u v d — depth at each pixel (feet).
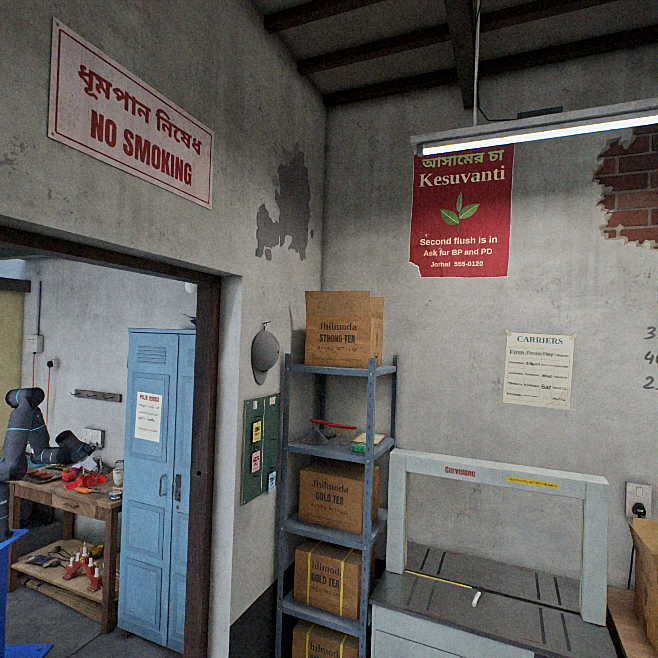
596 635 5.230
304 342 7.792
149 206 4.380
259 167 6.257
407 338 7.703
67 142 3.548
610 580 6.396
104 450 10.656
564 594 6.068
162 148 4.508
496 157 7.177
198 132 5.015
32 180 3.307
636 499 6.182
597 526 5.450
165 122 4.537
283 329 7.053
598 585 5.429
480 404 7.184
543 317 6.841
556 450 6.721
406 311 7.723
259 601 6.581
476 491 7.175
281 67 6.766
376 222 7.990
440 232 7.513
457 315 7.368
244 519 6.140
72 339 11.223
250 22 5.948
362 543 6.340
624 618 5.576
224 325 6.029
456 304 7.379
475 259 7.269
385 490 7.794
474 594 5.994
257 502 6.451
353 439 7.271
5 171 3.130
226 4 5.448
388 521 6.525
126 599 8.143
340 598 6.687
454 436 7.338
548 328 6.808
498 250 7.128
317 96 8.024
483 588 6.155
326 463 7.510
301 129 7.457
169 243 4.650
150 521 7.943
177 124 4.700
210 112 5.218
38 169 3.347
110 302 10.702
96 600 8.490
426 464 6.320
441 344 7.463
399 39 6.562
